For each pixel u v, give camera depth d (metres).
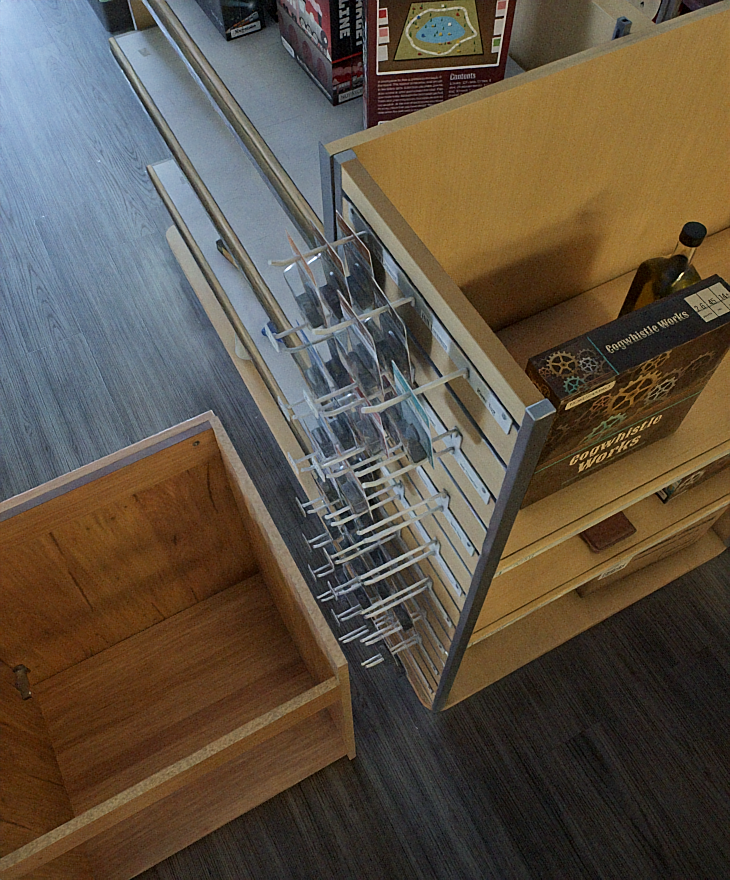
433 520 1.112
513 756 1.804
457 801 1.758
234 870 1.694
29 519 1.258
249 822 1.742
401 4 0.914
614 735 1.824
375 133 0.883
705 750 1.805
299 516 2.121
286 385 1.831
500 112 0.942
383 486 1.305
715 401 1.269
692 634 1.943
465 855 1.703
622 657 1.916
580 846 1.709
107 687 1.782
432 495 1.056
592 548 1.519
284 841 1.722
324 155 0.878
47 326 2.469
